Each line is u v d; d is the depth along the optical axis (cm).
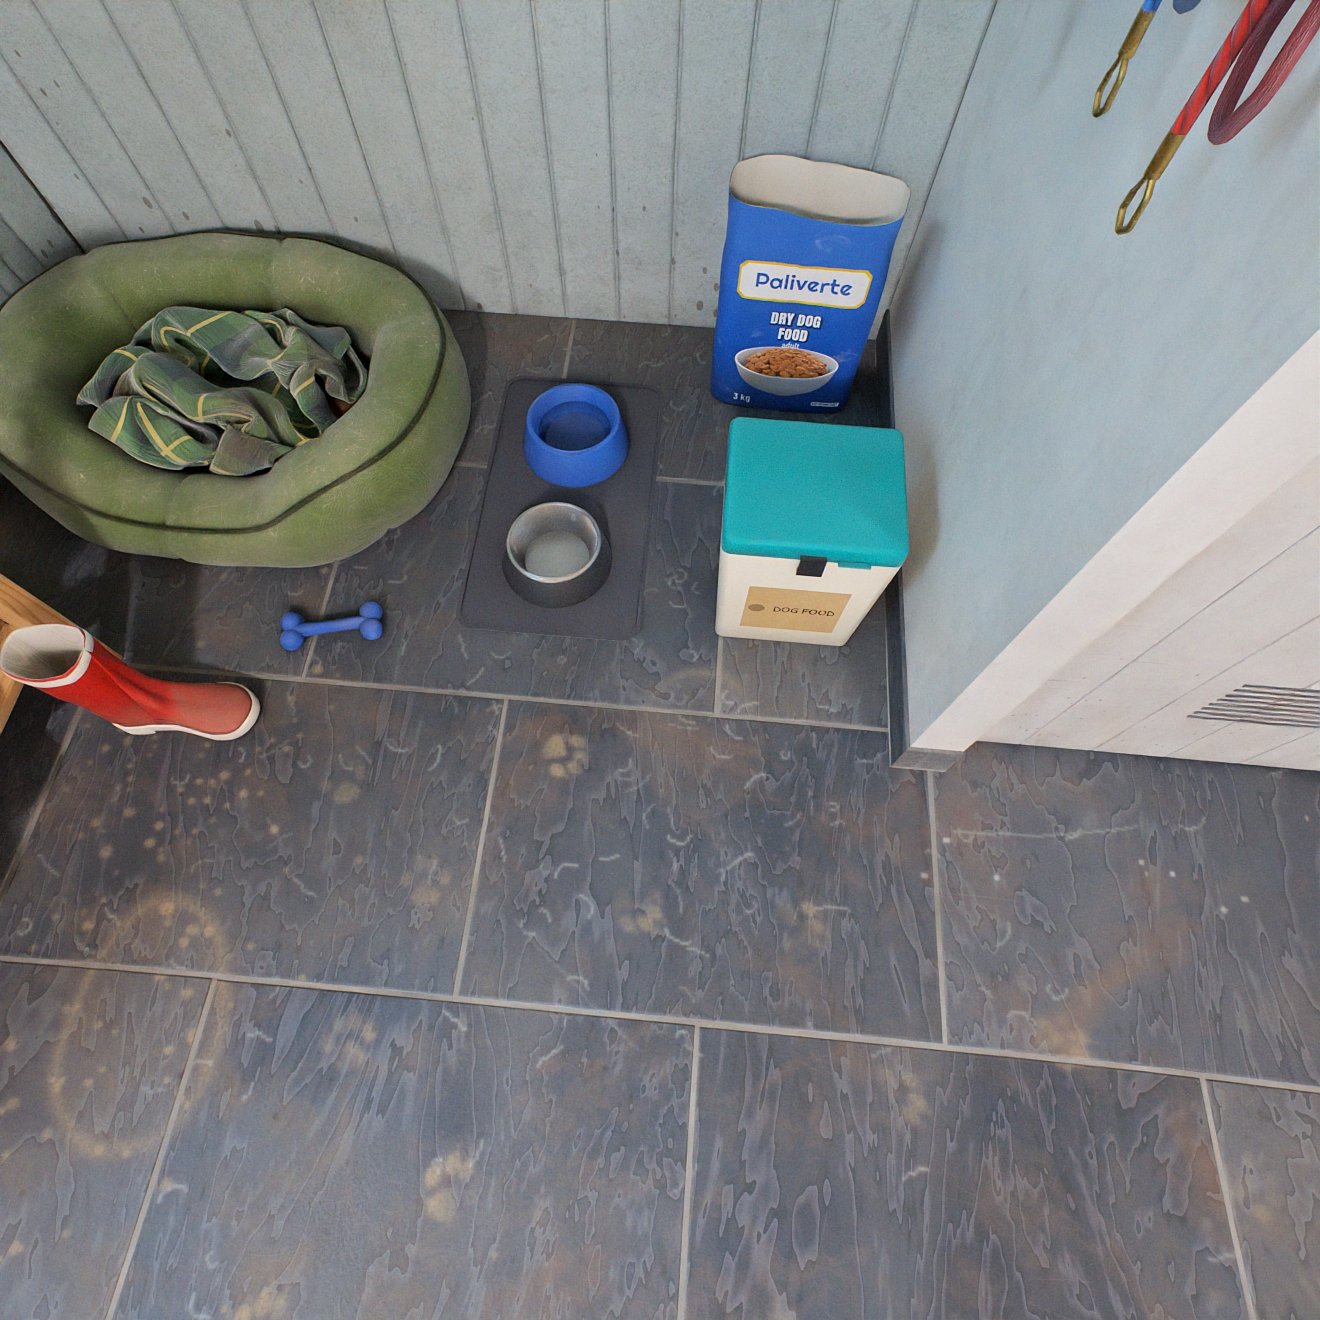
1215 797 109.8
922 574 105.9
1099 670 88.1
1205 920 103.2
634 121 112.4
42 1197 90.1
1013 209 84.7
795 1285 87.2
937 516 101.5
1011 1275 87.8
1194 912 103.6
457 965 100.2
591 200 123.8
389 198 126.6
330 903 103.0
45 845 105.8
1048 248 75.1
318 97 113.5
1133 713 98.0
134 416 114.5
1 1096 94.0
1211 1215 90.4
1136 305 59.0
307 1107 93.6
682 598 121.8
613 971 100.0
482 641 118.5
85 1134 92.5
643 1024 97.5
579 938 101.6
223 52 109.5
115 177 128.0
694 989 99.2
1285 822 108.5
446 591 121.9
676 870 105.1
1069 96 73.9
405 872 104.7
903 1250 88.5
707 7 99.3
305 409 118.7
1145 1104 94.6
